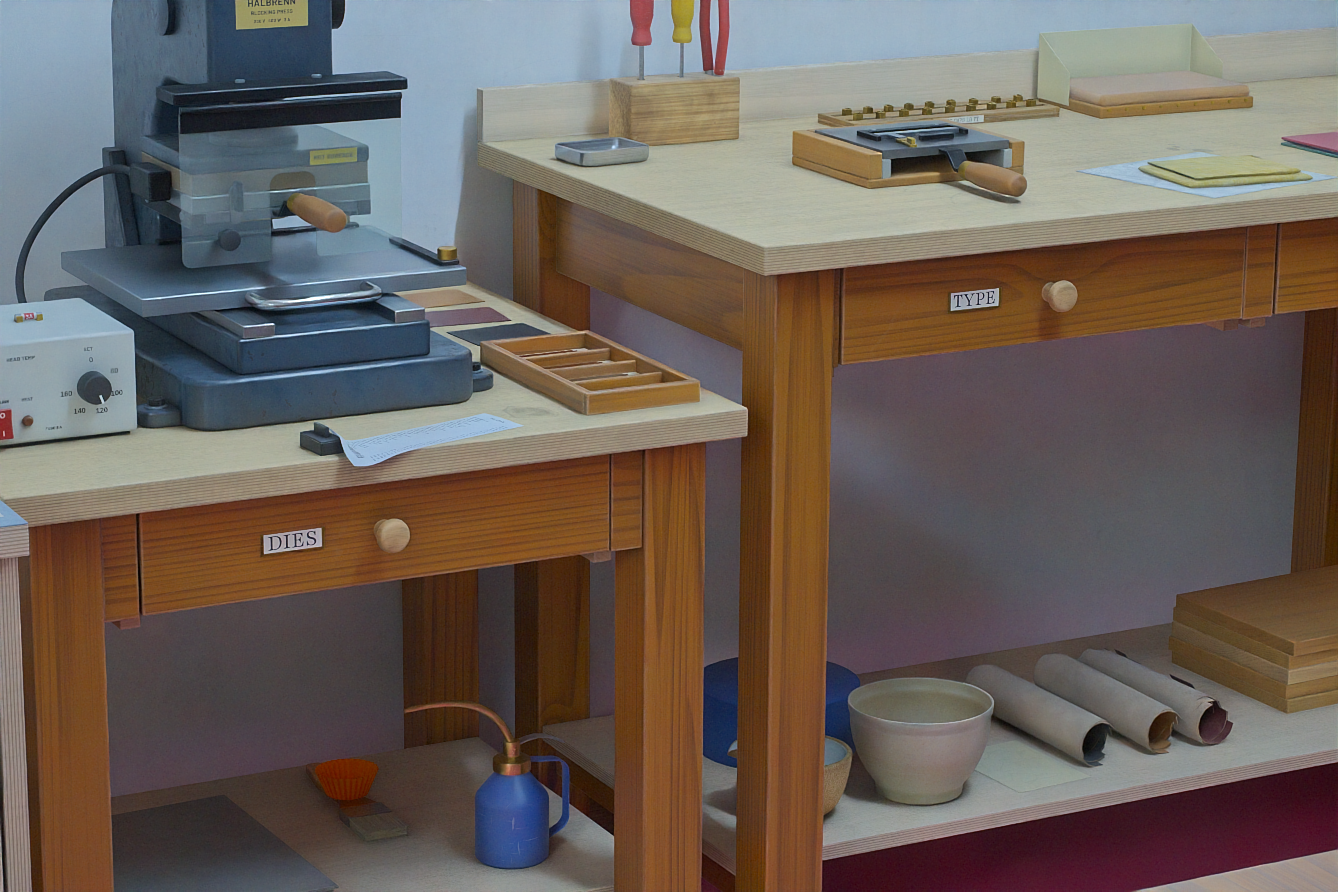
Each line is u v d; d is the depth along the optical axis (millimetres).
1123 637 4330
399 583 3996
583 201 3658
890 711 3836
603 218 3739
